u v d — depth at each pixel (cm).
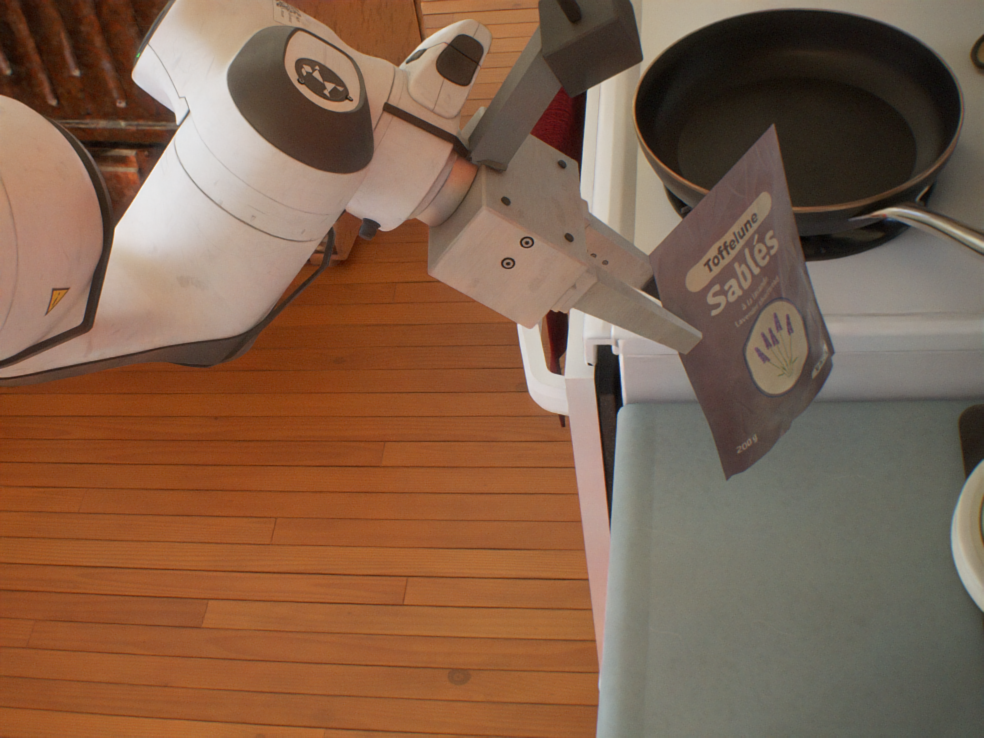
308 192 76.3
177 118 79.7
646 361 121.6
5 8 246.7
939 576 106.9
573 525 220.4
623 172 134.0
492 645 208.8
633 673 106.8
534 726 198.5
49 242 57.4
